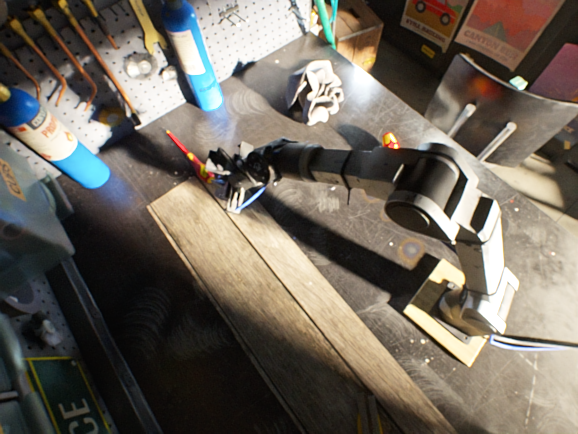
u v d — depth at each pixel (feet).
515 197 2.398
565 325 2.006
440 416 1.812
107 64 2.199
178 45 2.211
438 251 2.231
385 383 1.890
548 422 1.789
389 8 6.906
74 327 1.904
